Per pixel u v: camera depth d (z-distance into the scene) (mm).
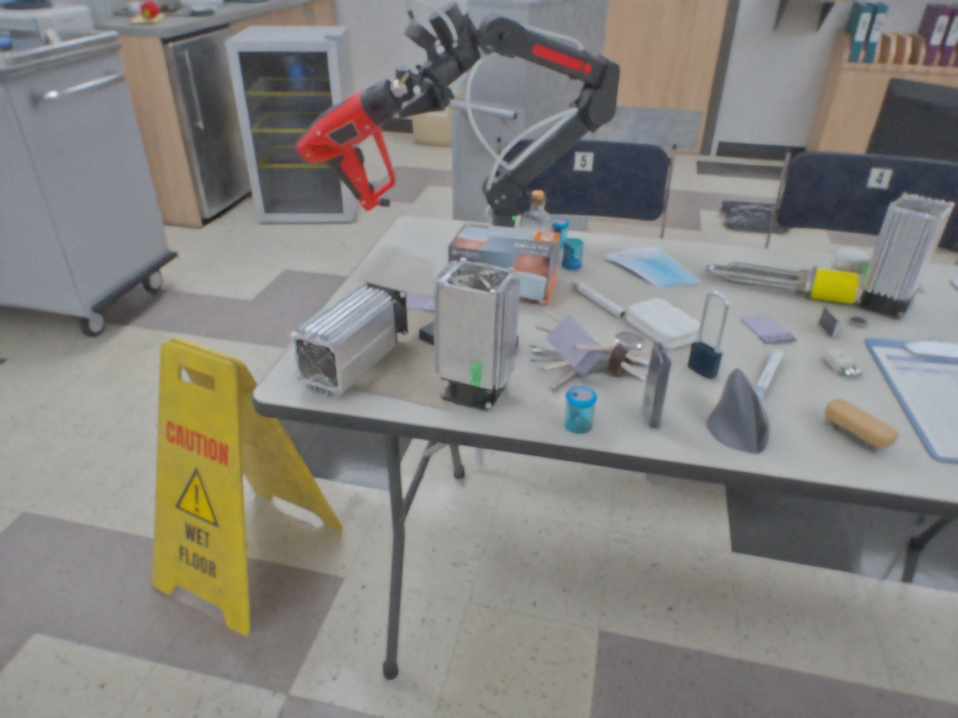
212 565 1513
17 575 1662
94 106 2339
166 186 3377
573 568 1694
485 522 1818
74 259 2344
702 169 4305
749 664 1482
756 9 4054
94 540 1755
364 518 1826
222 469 1420
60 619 1561
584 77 1352
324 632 1539
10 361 2436
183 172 3312
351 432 2124
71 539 1757
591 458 941
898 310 1240
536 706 1400
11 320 2675
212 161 3416
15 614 1570
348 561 1706
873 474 898
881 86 3827
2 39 2223
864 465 913
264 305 2793
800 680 1453
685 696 1421
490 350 940
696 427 976
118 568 1682
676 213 3678
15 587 1632
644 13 4190
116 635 1528
